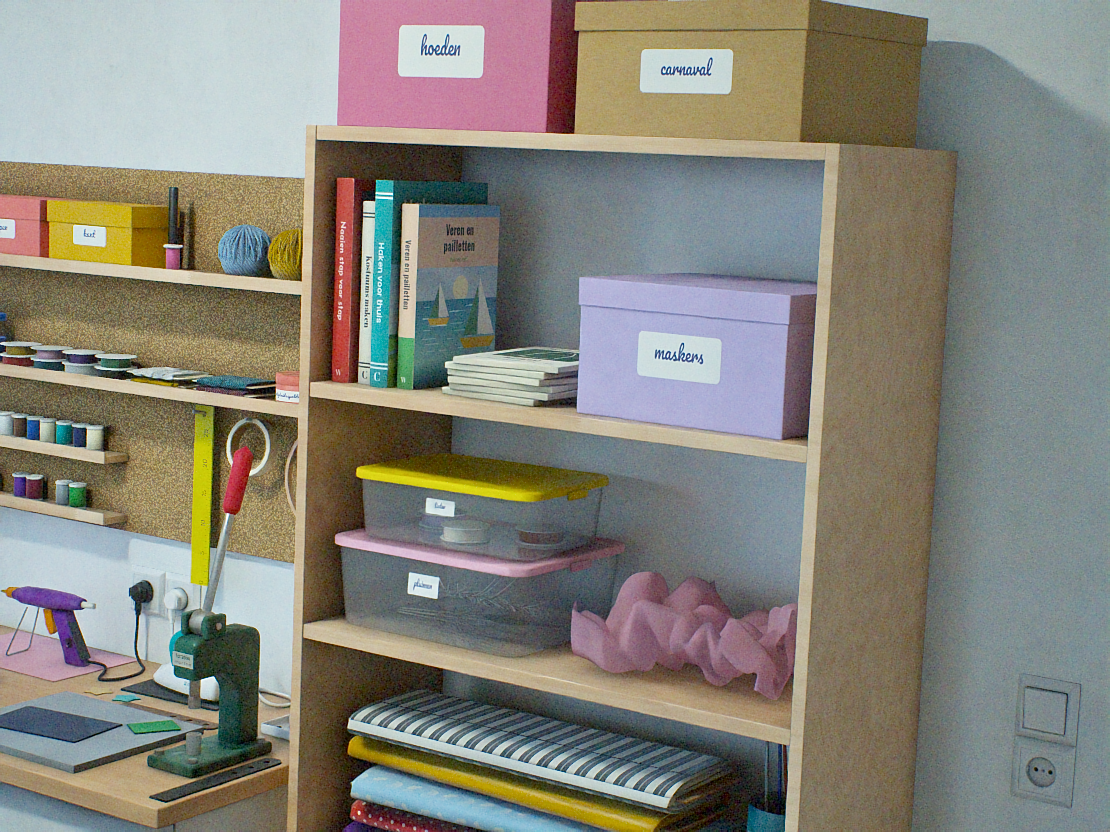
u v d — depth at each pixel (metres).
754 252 2.728
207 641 2.862
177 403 3.364
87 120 3.448
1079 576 2.527
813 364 2.322
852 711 2.479
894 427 2.490
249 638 2.934
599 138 2.462
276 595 3.297
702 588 2.673
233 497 2.893
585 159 2.868
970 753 2.630
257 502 3.281
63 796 2.805
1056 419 2.526
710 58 2.384
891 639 2.554
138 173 3.369
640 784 2.573
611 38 2.471
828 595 2.386
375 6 2.643
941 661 2.642
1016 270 2.539
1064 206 2.497
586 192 2.871
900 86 2.487
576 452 2.919
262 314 3.240
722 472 2.785
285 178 3.187
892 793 2.610
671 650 2.539
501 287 2.969
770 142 2.331
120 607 3.505
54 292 3.508
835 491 2.370
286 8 3.177
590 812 2.613
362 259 2.747
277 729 3.044
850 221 2.324
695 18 2.388
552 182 2.903
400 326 2.718
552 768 2.639
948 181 2.544
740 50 2.358
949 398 2.604
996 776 2.613
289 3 3.173
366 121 2.667
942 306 2.572
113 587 3.511
